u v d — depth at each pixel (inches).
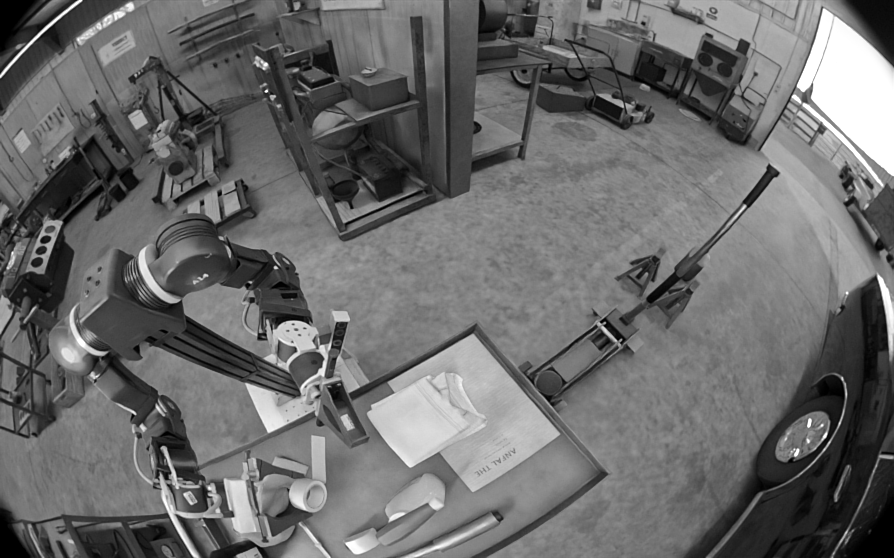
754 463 36.67
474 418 21.55
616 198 80.73
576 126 104.57
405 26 46.81
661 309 58.86
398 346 58.11
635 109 106.27
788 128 182.96
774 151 122.83
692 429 44.96
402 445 20.14
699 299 61.65
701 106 128.59
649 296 47.43
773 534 12.48
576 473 19.13
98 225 86.92
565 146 95.40
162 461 11.33
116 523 17.56
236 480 11.31
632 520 36.33
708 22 83.82
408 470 19.90
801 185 101.85
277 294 18.90
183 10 69.62
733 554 15.96
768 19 45.58
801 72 52.95
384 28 52.39
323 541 16.04
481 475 19.46
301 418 20.71
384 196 73.66
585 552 33.88
